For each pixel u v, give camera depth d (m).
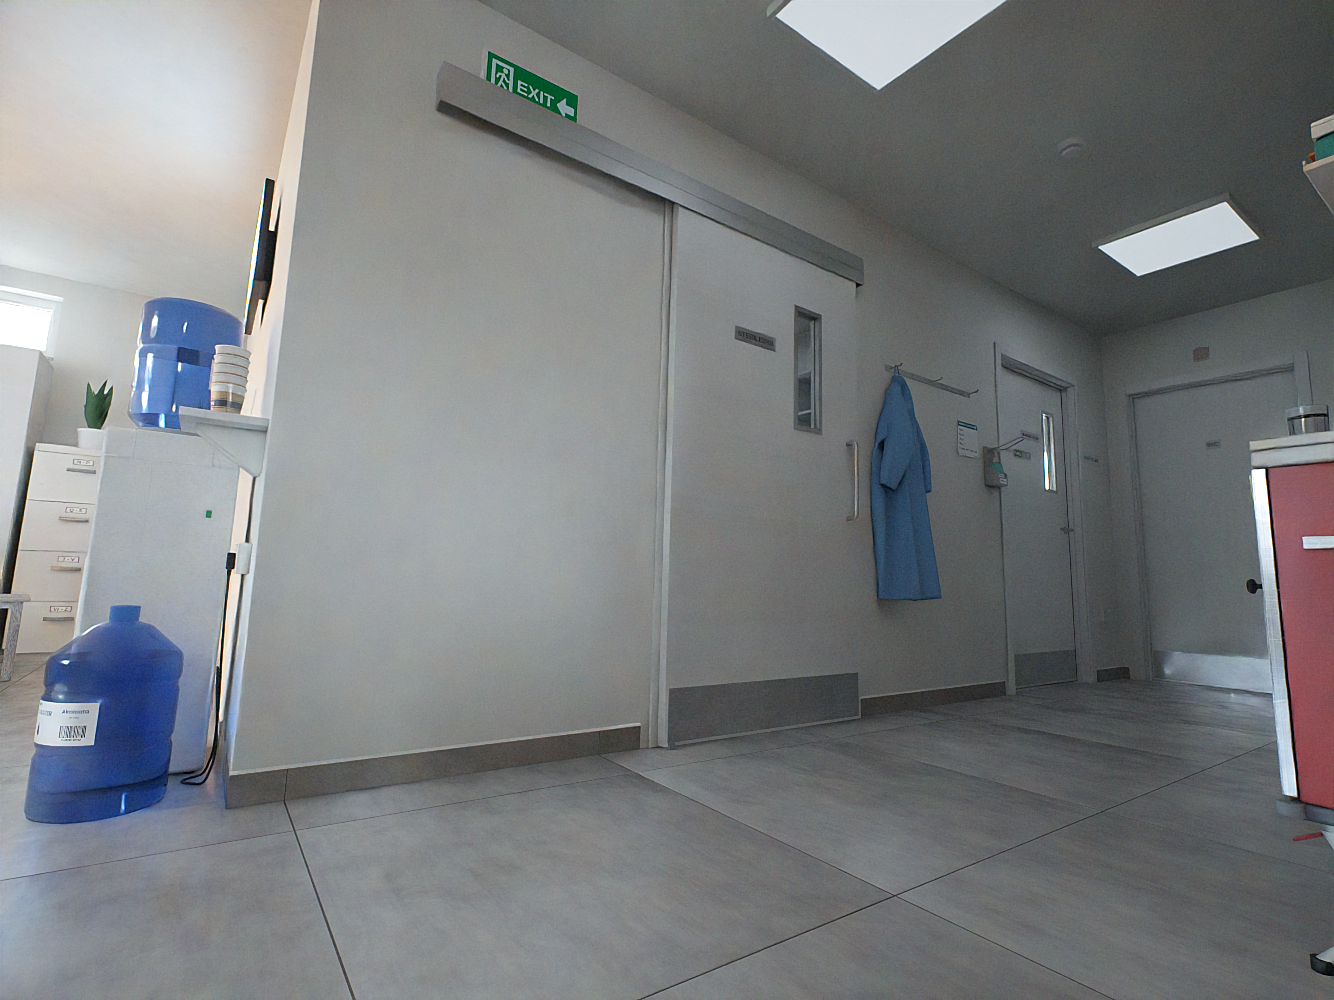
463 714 1.974
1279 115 2.649
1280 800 1.388
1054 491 4.481
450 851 1.407
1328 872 1.436
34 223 3.784
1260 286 4.106
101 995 0.904
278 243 2.450
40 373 4.120
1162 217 3.371
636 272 2.509
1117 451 4.825
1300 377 4.035
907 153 2.948
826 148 2.930
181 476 1.919
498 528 2.093
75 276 4.468
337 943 1.047
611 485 2.352
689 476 2.485
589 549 2.276
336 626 1.799
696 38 2.358
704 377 2.576
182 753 1.859
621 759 2.165
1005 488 3.929
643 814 1.664
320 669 1.767
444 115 2.122
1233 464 4.329
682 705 2.364
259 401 2.391
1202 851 1.531
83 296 4.551
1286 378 4.157
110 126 2.926
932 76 2.500
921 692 3.273
